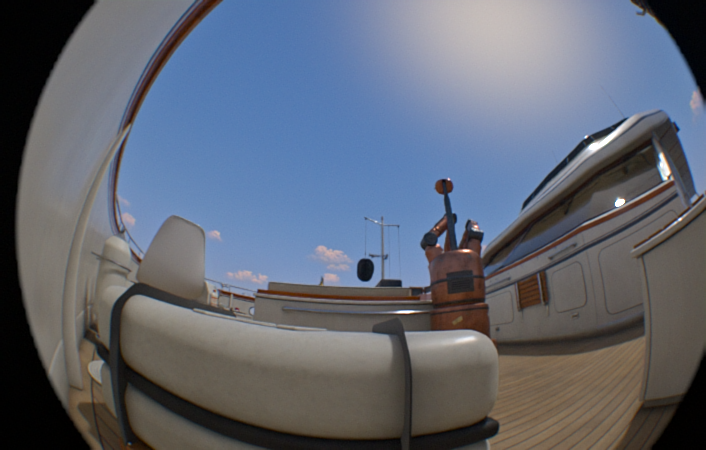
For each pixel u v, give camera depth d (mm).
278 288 1709
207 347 198
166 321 205
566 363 841
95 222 458
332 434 178
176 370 173
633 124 1178
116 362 135
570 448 170
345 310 1621
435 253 1543
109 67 73
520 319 2259
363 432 180
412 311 1596
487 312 1224
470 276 1267
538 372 894
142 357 165
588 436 167
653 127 858
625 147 1373
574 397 410
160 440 107
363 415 186
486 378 207
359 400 193
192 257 1008
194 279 1012
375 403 193
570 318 1461
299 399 188
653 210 732
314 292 1722
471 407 191
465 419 187
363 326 1580
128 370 151
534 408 481
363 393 197
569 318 1474
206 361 189
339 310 1618
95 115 113
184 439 126
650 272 225
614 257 1094
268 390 187
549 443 239
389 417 186
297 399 187
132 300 209
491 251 4820
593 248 1321
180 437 126
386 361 219
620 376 323
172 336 193
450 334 259
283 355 212
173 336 194
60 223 101
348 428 179
